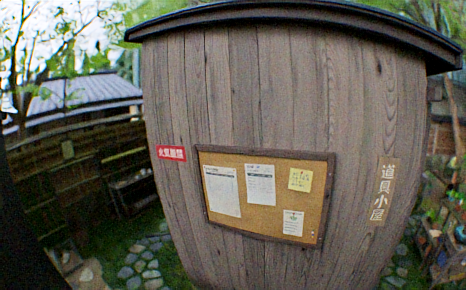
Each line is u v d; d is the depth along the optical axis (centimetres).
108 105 420.6
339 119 66.2
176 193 120.8
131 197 345.4
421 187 288.2
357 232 73.9
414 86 48.4
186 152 105.2
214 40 78.6
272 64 71.3
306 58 64.8
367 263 74.7
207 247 124.4
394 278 137.3
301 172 75.5
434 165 304.0
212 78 84.9
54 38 116.9
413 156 55.2
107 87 506.7
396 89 52.6
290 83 70.6
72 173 211.4
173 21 77.4
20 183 117.0
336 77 62.1
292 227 85.7
